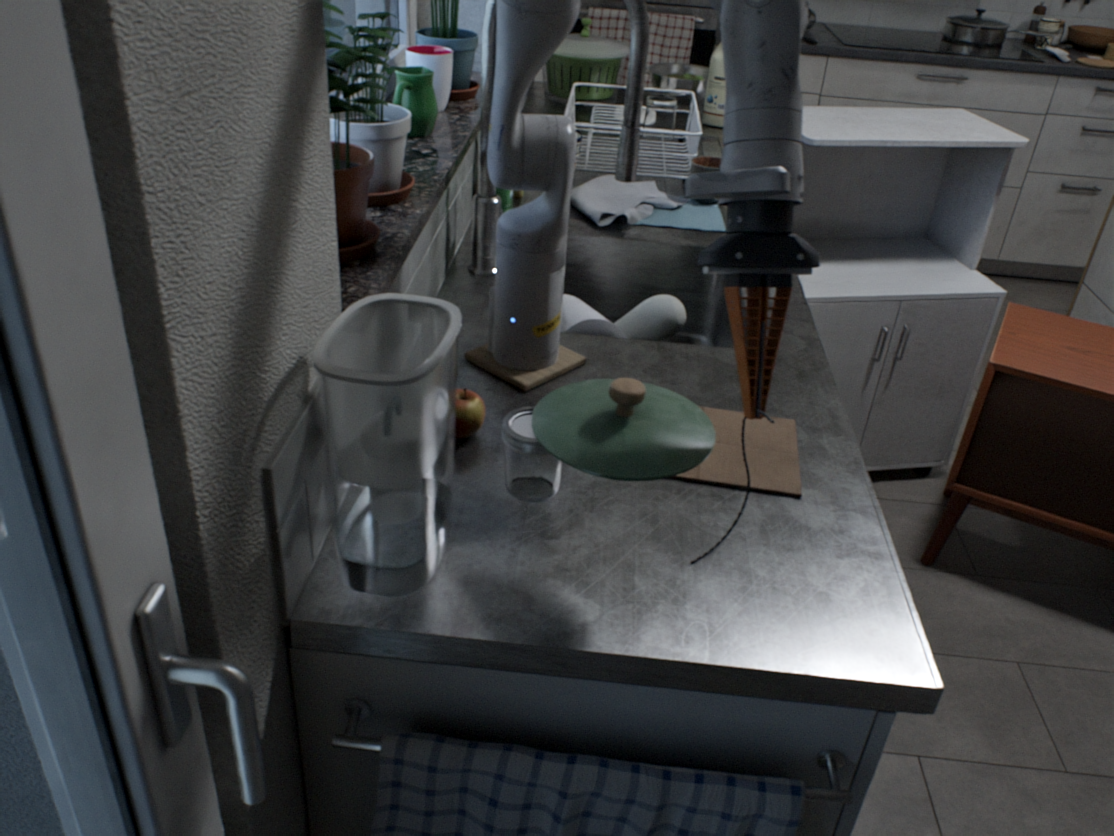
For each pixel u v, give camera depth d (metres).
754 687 0.869
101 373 0.520
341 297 1.012
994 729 1.984
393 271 1.102
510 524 1.011
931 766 1.892
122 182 0.532
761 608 0.925
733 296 0.855
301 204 0.816
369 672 0.900
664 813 0.894
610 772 0.873
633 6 1.346
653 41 3.663
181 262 0.595
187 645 0.726
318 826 1.034
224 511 0.708
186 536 0.668
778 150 0.816
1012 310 2.368
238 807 0.829
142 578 0.594
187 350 0.616
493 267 1.569
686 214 1.904
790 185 0.822
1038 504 2.218
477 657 0.877
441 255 1.499
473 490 1.058
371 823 1.024
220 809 0.833
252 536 0.774
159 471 0.639
